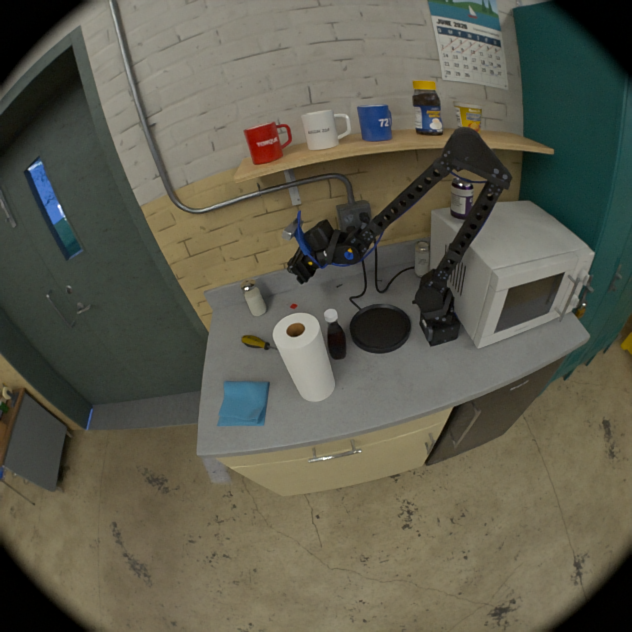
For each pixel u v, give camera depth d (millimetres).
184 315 1427
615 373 1177
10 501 1019
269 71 543
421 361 735
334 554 1024
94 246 1031
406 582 829
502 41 426
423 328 799
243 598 843
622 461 750
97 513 1179
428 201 897
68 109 541
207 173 728
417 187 544
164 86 498
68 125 593
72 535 977
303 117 537
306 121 540
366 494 1245
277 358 839
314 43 494
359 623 688
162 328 1462
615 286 723
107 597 666
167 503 1297
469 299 694
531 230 631
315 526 1157
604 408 1065
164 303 1349
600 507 652
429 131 593
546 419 1223
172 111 564
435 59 529
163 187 722
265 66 530
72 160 713
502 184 395
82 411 1782
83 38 259
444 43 478
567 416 1171
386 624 656
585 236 584
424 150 763
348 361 785
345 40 491
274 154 580
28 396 1273
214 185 760
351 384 730
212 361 876
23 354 1222
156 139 609
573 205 596
